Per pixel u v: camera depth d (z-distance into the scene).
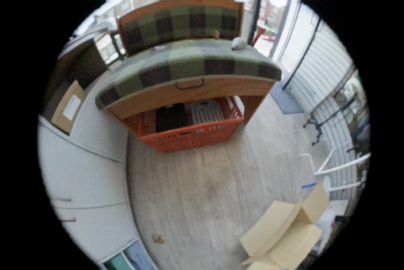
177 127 0.494
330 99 0.383
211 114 0.568
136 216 0.419
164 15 0.183
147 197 0.494
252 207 0.475
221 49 0.249
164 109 0.543
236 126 0.462
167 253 0.299
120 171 0.439
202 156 0.619
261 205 0.474
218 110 0.583
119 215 0.271
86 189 0.143
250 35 0.649
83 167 0.167
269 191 0.510
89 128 0.235
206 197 0.515
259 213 0.450
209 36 0.386
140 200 0.479
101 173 0.277
